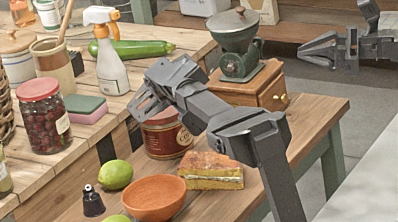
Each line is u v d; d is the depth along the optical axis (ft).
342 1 13.476
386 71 13.164
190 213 6.329
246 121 5.176
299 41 12.711
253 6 13.182
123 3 14.668
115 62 7.208
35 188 6.469
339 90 12.933
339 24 12.863
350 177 7.066
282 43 14.438
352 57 6.286
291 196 5.017
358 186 6.952
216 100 5.474
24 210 6.432
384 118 12.133
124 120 7.147
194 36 7.990
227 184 6.463
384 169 7.080
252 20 6.903
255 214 6.553
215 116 5.274
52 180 6.612
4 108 6.810
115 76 7.219
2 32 8.756
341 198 6.862
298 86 13.218
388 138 7.428
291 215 5.022
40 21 8.828
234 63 7.018
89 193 6.540
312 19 13.137
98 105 7.005
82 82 7.605
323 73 13.417
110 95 7.316
